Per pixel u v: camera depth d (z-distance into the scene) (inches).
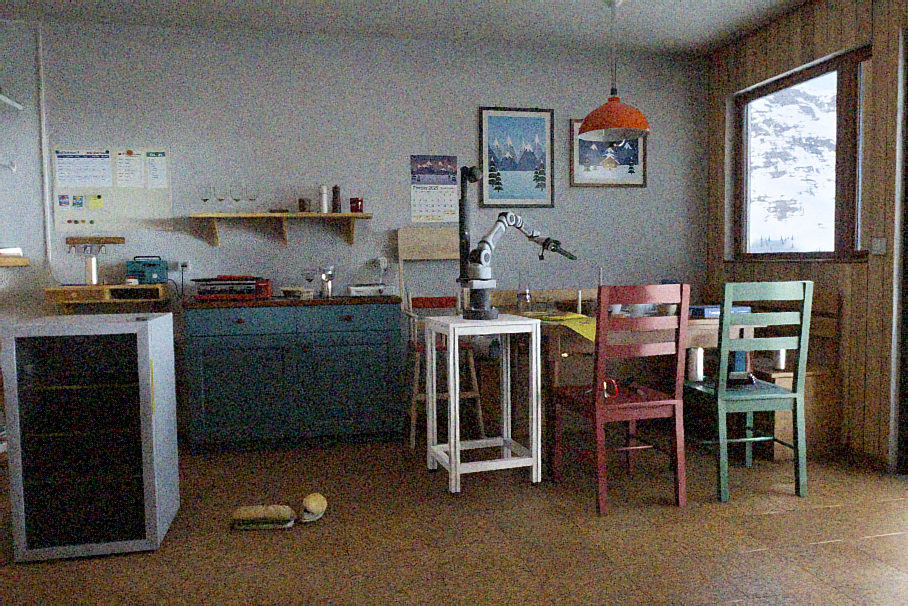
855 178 136.17
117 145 152.44
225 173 157.45
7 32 146.66
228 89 156.53
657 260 180.62
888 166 124.31
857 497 114.12
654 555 93.26
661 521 105.28
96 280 146.36
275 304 145.36
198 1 138.52
